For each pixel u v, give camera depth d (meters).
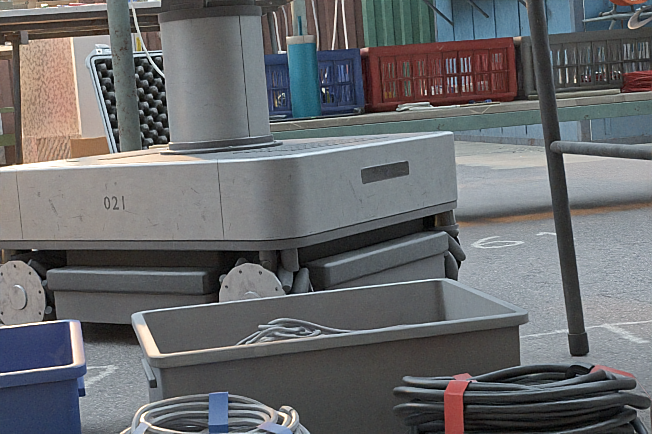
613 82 3.494
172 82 2.097
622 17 5.749
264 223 1.794
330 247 1.934
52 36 5.776
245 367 1.293
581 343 1.663
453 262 2.179
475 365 1.345
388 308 1.609
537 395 1.072
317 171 1.832
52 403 1.257
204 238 1.855
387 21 8.577
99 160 2.115
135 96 3.551
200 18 2.056
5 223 2.085
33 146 6.602
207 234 1.851
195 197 1.855
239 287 1.841
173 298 1.911
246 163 1.795
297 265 1.823
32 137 6.598
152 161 1.920
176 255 1.946
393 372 1.327
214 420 1.174
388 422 1.331
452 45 3.384
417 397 1.121
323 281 1.854
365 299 1.602
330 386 1.314
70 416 1.262
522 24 6.652
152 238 1.911
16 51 5.346
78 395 1.273
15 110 5.363
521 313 1.344
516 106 3.144
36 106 6.549
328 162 1.856
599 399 1.085
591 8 6.007
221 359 1.277
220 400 1.186
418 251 2.061
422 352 1.332
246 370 1.294
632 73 3.336
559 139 1.638
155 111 4.150
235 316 1.569
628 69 3.500
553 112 1.632
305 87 3.204
